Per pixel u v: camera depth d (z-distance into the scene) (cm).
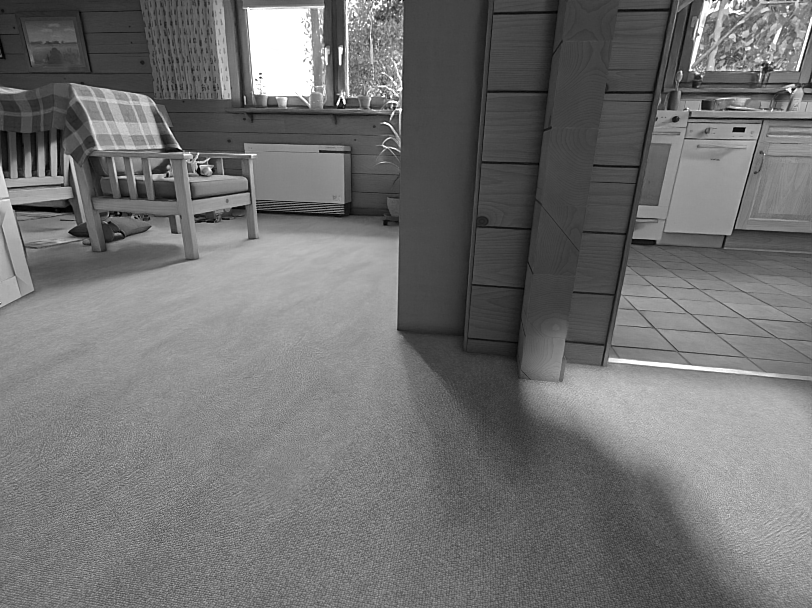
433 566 65.0
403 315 149.3
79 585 60.8
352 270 227.1
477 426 99.0
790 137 278.4
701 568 65.9
